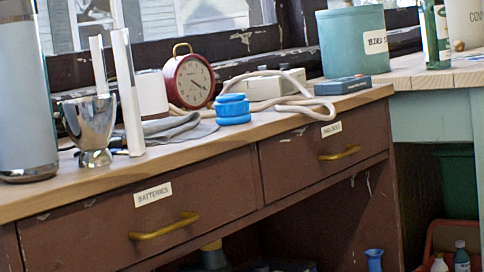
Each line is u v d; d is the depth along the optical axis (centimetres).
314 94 143.9
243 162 111.8
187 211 101.9
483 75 147.6
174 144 105.8
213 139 105.6
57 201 83.7
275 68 176.5
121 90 98.2
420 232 248.1
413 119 163.9
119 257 91.9
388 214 151.1
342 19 171.7
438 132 160.2
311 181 125.7
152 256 97.2
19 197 80.4
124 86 98.1
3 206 78.1
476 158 153.3
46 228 83.6
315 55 190.0
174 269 153.1
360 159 139.0
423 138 162.9
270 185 116.7
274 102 129.8
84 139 94.6
